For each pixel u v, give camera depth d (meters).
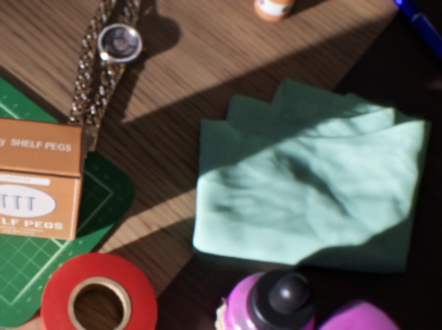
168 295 0.536
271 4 0.595
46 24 0.607
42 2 0.614
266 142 0.561
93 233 0.549
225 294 0.537
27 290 0.535
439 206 0.561
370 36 0.608
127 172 0.567
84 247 0.545
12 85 0.589
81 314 0.532
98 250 0.547
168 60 0.598
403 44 0.605
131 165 0.569
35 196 0.483
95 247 0.548
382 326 0.479
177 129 0.579
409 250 0.549
